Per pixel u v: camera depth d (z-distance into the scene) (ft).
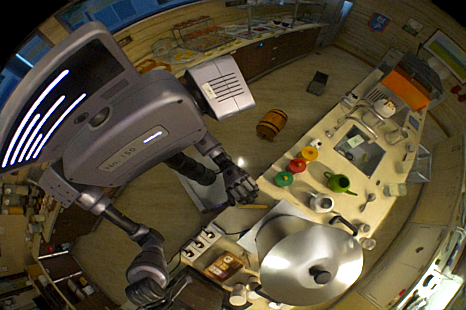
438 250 2.881
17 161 0.277
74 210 3.639
